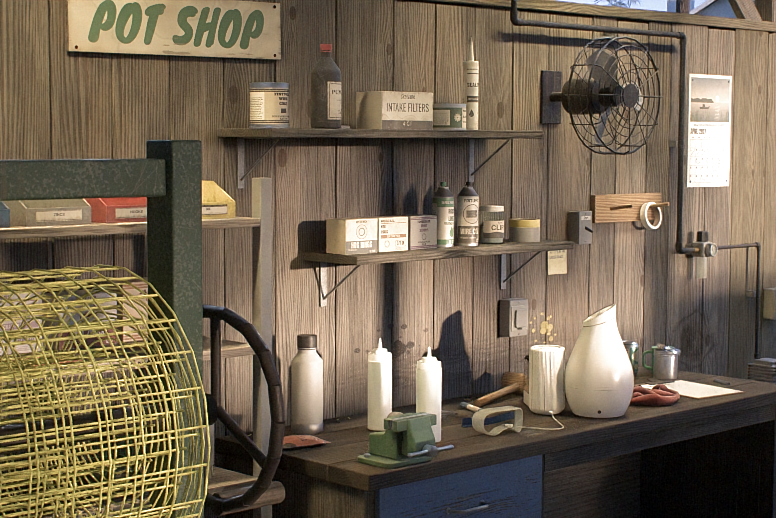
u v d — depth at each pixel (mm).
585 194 5365
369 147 4633
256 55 4294
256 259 3817
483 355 5050
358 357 4657
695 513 5422
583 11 5269
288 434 4312
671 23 5657
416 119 4509
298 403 4299
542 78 5150
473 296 4999
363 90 4601
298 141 4438
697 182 5824
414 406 4767
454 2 4834
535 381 4611
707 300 5922
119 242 4031
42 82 3843
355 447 4135
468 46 4905
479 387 5046
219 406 1701
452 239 4691
